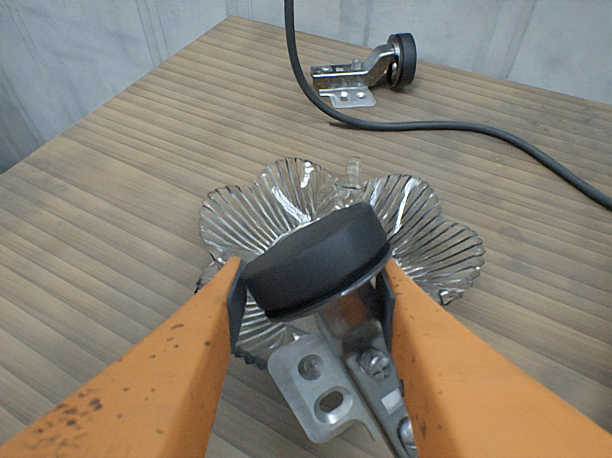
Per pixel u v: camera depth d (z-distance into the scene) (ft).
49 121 3.078
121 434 0.228
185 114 1.238
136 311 0.821
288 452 0.663
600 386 0.731
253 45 1.507
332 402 0.712
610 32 1.239
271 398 0.716
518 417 0.237
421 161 1.108
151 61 2.183
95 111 1.246
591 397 0.719
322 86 1.281
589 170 1.088
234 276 0.420
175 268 0.886
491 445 0.219
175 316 0.344
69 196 1.021
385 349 0.468
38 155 1.117
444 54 1.495
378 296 0.447
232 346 0.396
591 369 0.750
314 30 1.657
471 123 1.177
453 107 1.266
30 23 2.418
